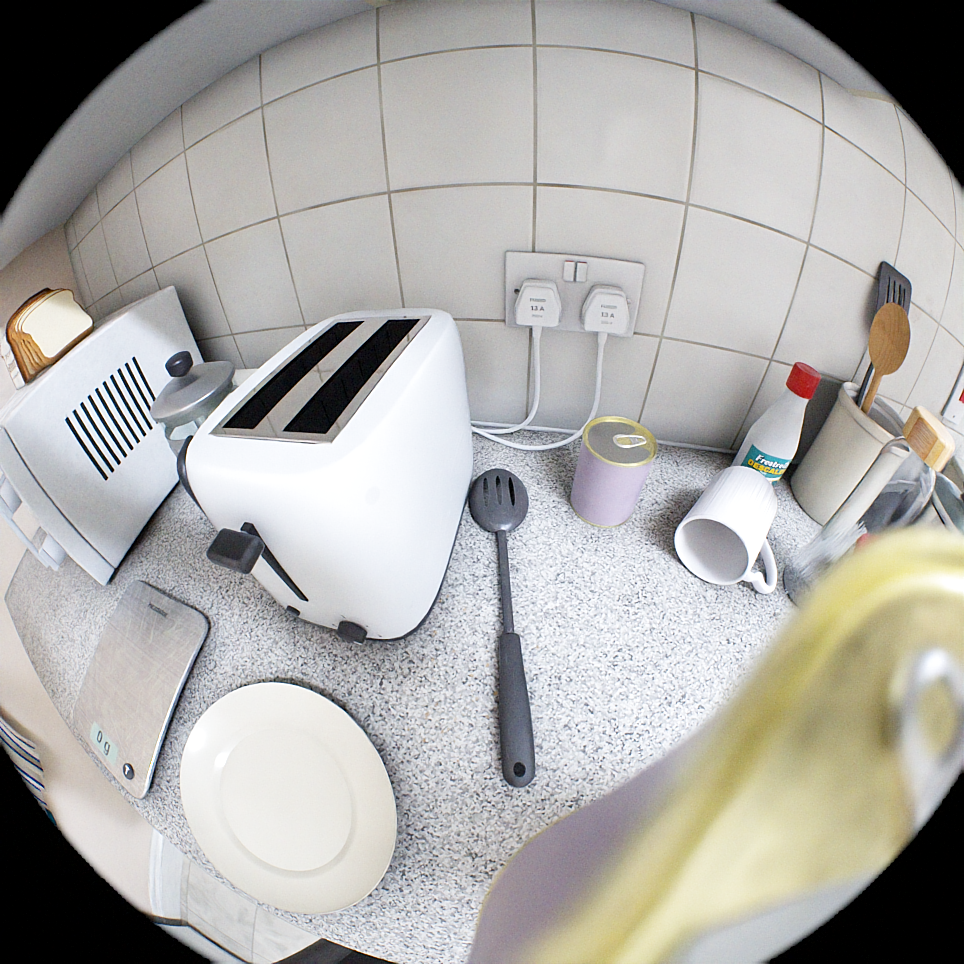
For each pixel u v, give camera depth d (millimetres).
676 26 108
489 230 313
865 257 207
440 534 291
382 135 246
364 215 312
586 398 439
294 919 98
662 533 357
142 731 174
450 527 322
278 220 316
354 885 129
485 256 334
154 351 335
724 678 243
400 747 222
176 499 405
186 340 387
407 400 209
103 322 304
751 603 289
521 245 320
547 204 285
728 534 345
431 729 233
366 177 280
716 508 280
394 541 211
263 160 257
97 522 272
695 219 261
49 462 196
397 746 222
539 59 175
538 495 401
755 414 398
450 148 254
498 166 264
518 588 321
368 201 300
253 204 298
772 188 208
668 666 259
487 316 384
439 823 181
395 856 159
